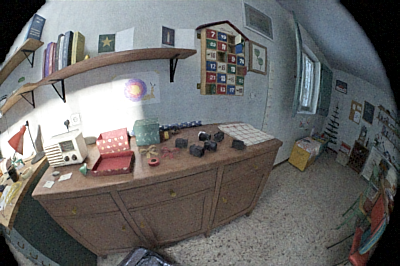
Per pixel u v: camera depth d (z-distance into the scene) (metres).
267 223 1.034
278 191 1.407
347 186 1.113
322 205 1.023
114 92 0.642
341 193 1.051
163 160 0.543
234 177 0.686
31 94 0.309
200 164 0.519
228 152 0.604
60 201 0.339
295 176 1.626
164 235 0.731
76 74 0.471
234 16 0.618
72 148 0.433
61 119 0.537
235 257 0.780
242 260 0.745
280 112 1.314
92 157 0.549
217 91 0.830
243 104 1.049
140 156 0.569
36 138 0.454
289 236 0.837
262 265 0.661
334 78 1.669
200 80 0.815
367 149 0.947
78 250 0.471
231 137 0.763
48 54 0.214
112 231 0.545
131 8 0.390
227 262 0.749
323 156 2.111
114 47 0.438
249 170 0.719
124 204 0.488
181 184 0.553
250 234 0.961
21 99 0.248
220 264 0.739
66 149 0.421
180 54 0.570
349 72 1.017
